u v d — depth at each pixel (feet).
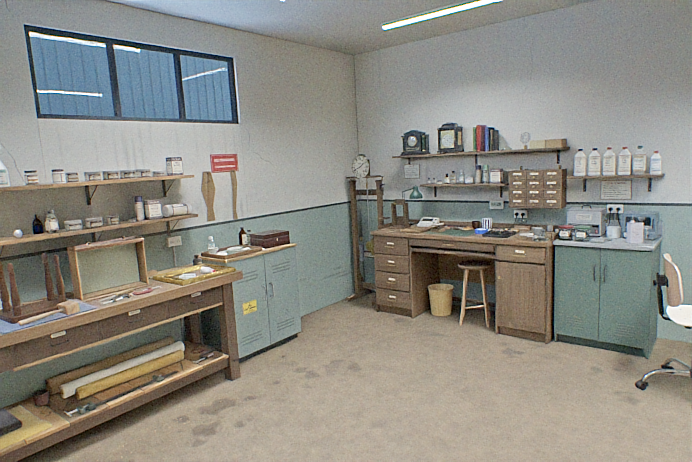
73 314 9.222
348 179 18.929
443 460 8.725
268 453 9.220
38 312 9.103
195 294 11.450
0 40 9.822
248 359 13.713
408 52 17.269
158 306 10.720
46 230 10.524
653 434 9.162
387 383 11.806
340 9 13.019
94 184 10.720
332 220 18.298
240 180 14.789
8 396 10.266
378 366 12.793
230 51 14.246
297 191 16.749
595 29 13.517
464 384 11.542
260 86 15.207
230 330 12.247
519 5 13.532
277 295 14.279
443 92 16.657
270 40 15.428
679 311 10.622
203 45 13.522
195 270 12.542
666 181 13.007
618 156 13.629
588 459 8.534
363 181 19.388
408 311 16.575
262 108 15.319
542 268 13.337
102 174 11.550
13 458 8.695
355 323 16.225
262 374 12.688
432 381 11.783
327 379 12.196
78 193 11.149
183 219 13.322
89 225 10.823
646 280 12.054
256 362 13.476
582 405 10.323
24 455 8.831
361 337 14.928
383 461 8.789
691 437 9.006
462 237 14.671
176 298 11.061
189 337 13.345
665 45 12.577
